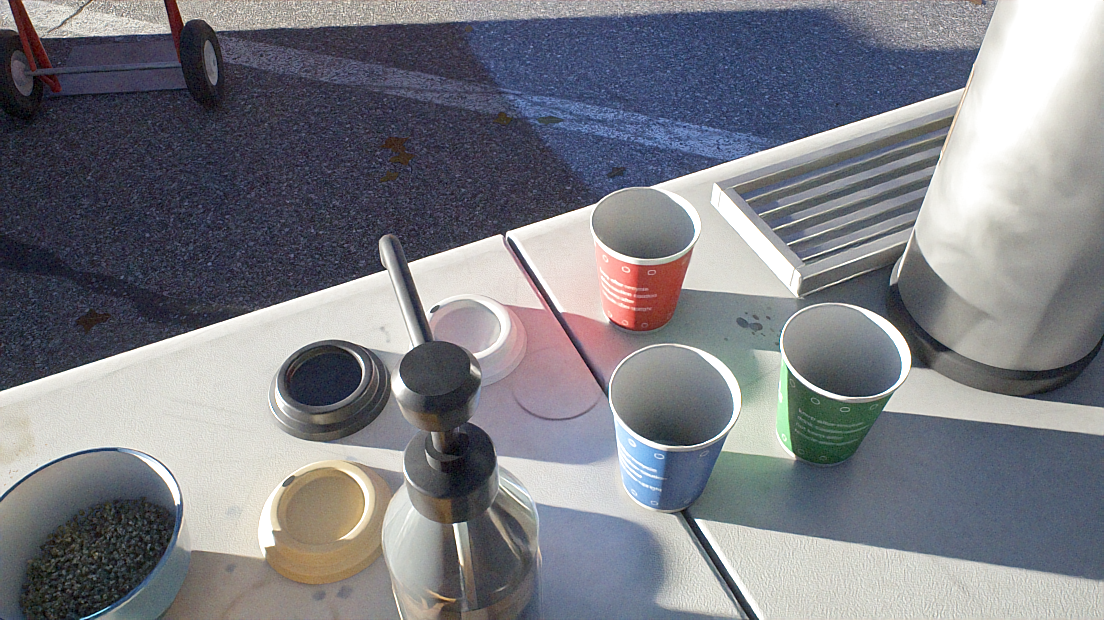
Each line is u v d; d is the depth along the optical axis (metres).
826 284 0.738
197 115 2.196
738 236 0.788
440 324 0.704
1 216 1.951
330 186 2.007
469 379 0.331
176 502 0.532
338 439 0.648
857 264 0.738
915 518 0.600
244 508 0.611
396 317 0.728
